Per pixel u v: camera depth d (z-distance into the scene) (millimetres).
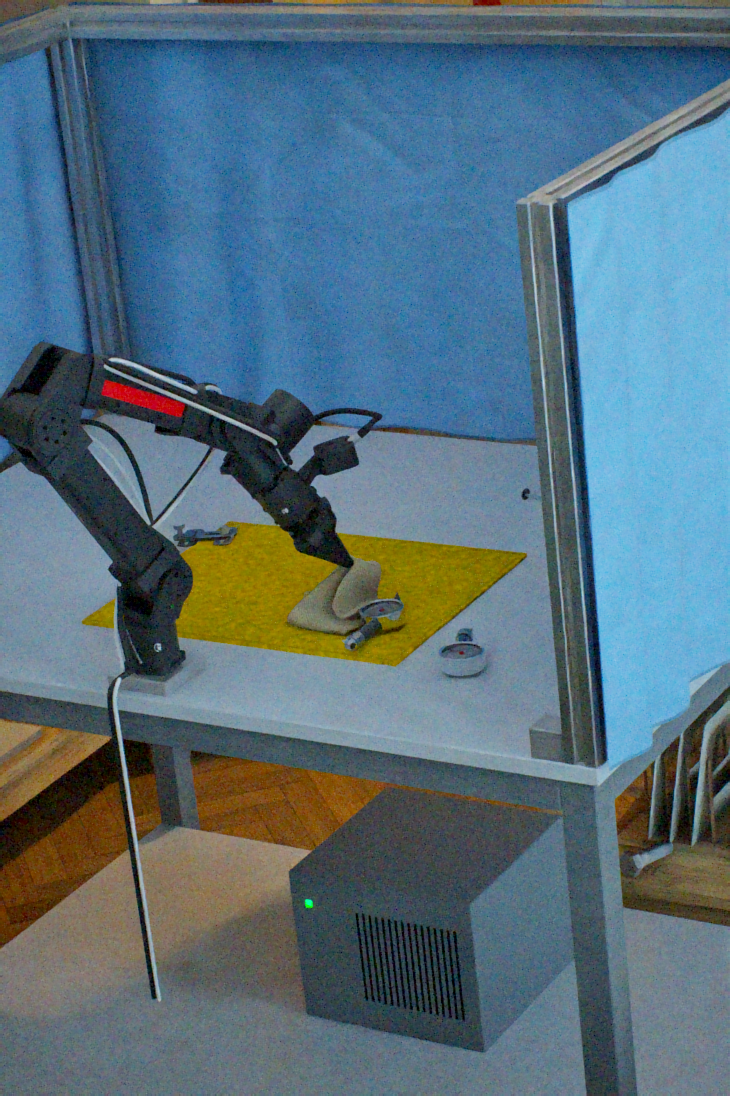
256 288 4108
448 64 3813
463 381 3977
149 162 4123
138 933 4176
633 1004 3843
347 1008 3863
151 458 4067
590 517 2872
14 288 4095
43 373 3181
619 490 2902
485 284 3898
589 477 2858
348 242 3993
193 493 3911
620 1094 3144
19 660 3422
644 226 2897
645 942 3995
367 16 3786
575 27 3644
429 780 3117
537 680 3210
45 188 4131
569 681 2961
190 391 3215
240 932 4146
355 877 3788
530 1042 3780
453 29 3736
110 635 3466
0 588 3652
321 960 3855
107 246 4187
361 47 3879
